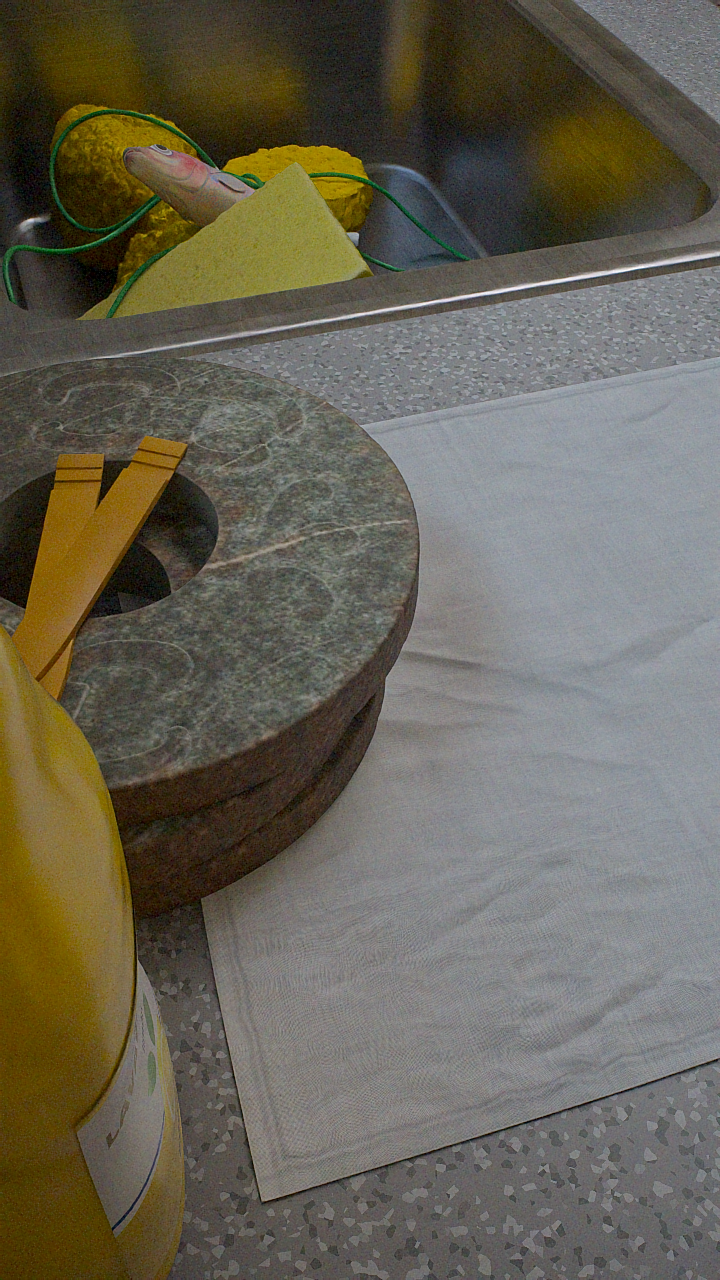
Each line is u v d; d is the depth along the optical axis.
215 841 0.345
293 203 0.709
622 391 0.536
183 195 0.746
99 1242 0.248
